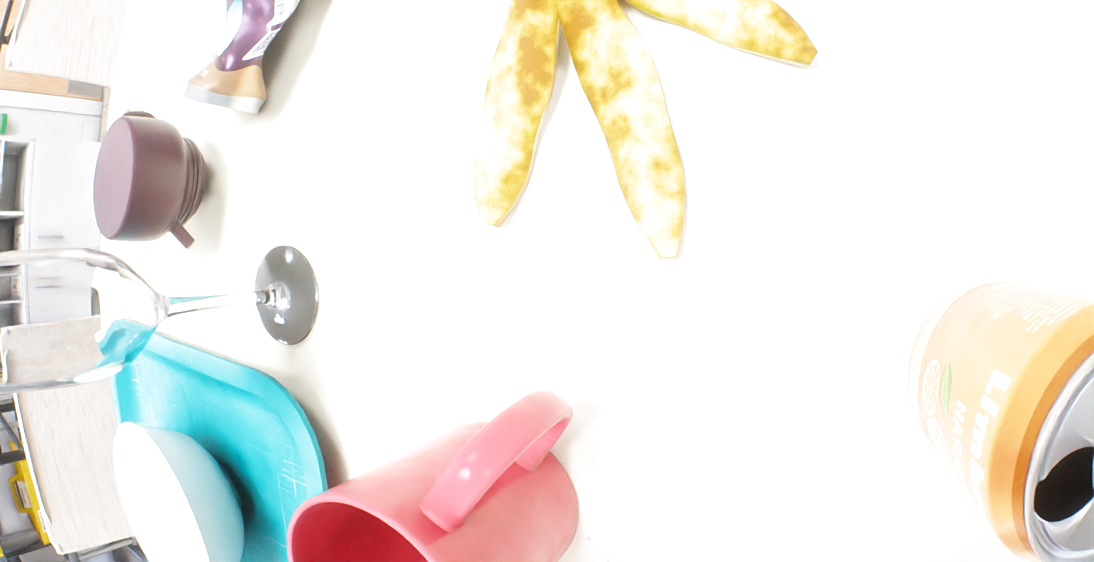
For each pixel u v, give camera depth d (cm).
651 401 21.7
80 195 160.8
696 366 20.9
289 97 29.1
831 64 18.1
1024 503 7.2
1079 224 13.9
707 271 20.6
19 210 143.4
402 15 25.7
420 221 25.6
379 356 27.0
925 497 17.1
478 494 15.4
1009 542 7.8
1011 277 15.5
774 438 19.7
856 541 18.3
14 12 130.4
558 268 23.0
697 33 20.1
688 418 21.1
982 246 16.1
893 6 16.7
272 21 25.2
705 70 20.1
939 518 16.8
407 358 26.3
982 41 15.2
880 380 18.0
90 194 165.5
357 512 20.8
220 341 32.8
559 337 23.1
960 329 12.8
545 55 21.3
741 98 19.7
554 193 22.9
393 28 25.9
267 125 30.0
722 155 20.1
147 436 27.3
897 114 17.2
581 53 20.9
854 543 18.3
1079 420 6.6
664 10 20.0
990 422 8.8
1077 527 6.4
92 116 185.5
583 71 21.2
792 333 19.4
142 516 31.8
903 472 17.5
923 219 17.1
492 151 22.9
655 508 21.8
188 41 34.4
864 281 18.2
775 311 19.6
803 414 19.3
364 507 15.4
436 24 24.9
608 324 22.3
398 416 26.8
